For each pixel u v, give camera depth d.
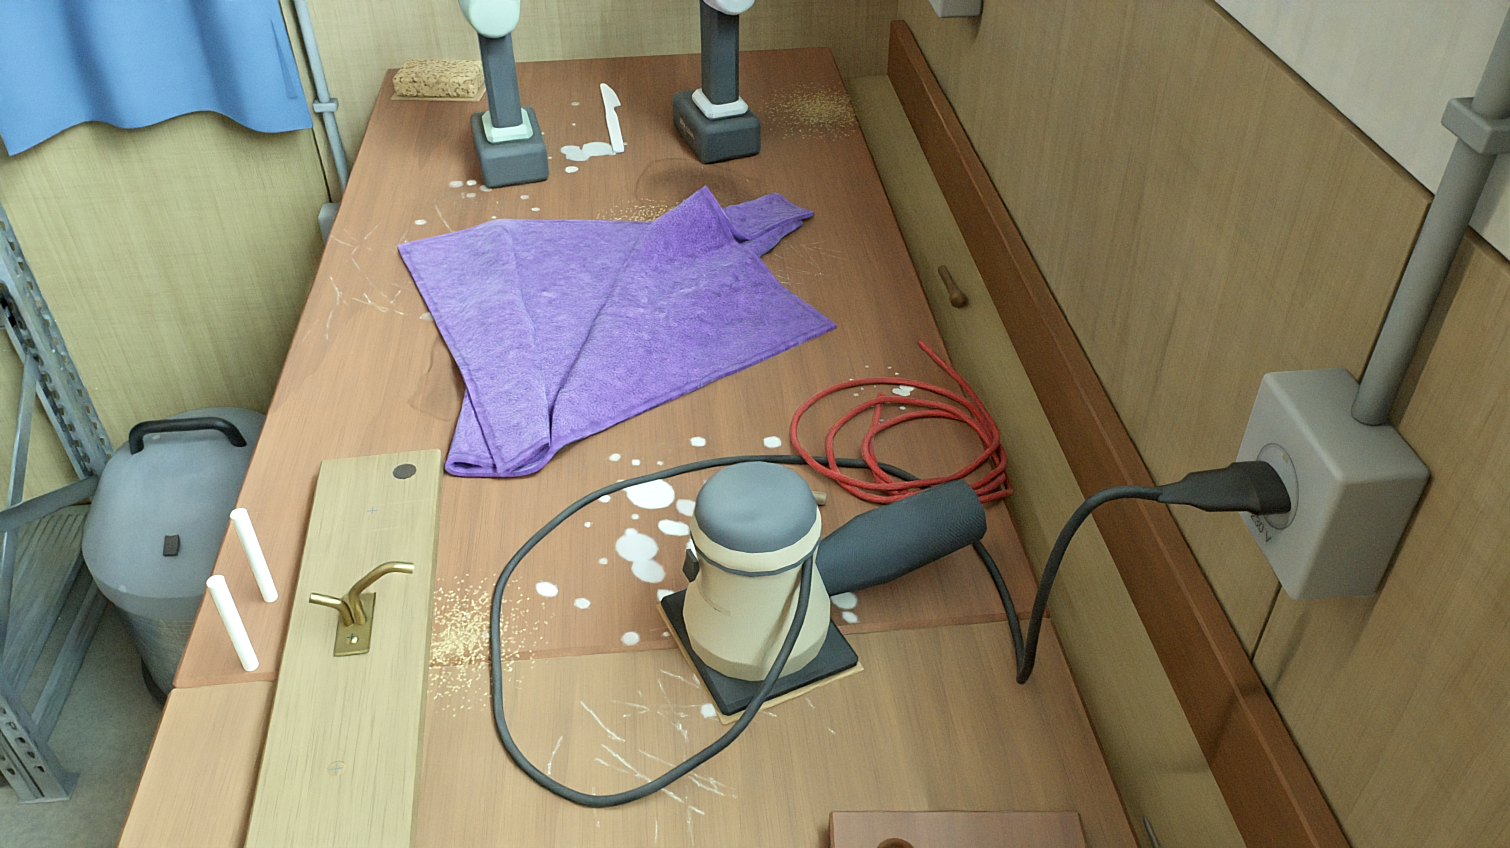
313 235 1.744
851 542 0.766
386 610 0.784
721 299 1.078
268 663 0.776
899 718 0.735
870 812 0.664
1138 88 0.844
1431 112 0.531
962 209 1.262
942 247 1.256
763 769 0.708
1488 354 0.505
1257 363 0.702
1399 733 0.587
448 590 0.824
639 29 1.597
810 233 1.194
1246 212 0.703
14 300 1.749
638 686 0.757
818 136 1.363
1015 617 0.789
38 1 1.475
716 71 1.262
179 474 1.569
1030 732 0.726
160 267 1.754
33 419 1.903
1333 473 0.547
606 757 0.716
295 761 0.694
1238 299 0.720
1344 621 0.629
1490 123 0.467
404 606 0.786
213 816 0.689
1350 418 0.574
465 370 0.996
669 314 1.053
